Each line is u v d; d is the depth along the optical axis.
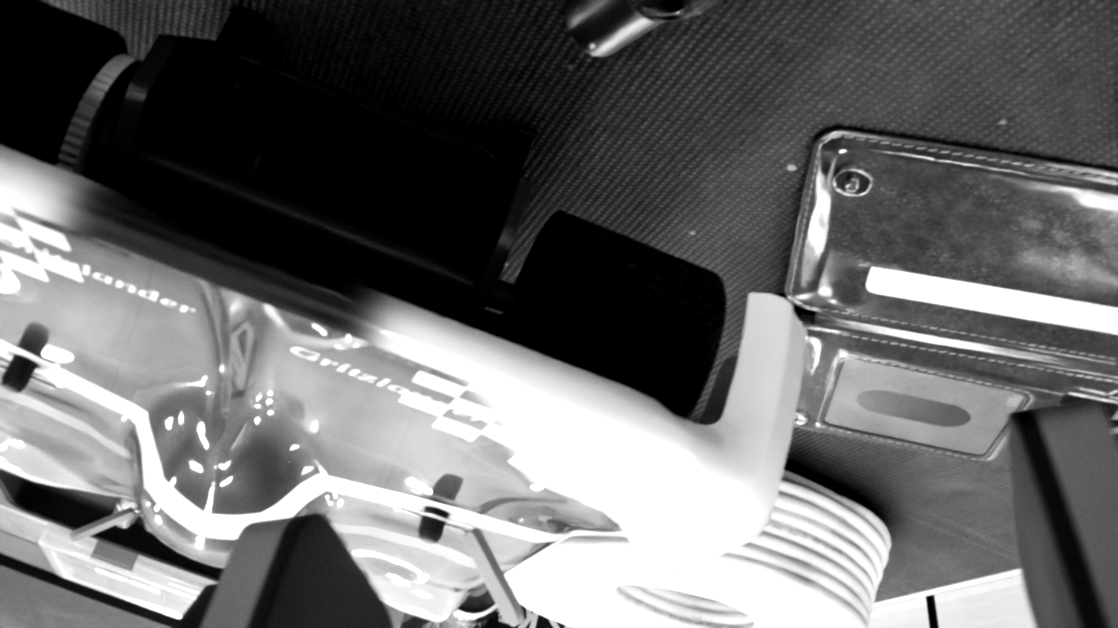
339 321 0.133
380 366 0.174
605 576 0.432
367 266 0.222
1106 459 0.075
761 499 0.147
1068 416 0.079
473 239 0.236
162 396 0.233
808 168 0.268
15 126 0.183
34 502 0.807
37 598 8.522
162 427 0.241
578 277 0.204
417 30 0.262
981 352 0.307
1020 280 0.277
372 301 0.135
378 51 0.273
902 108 0.245
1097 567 0.068
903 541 0.480
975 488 0.413
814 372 0.339
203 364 0.205
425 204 0.228
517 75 0.268
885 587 0.541
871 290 0.297
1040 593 0.082
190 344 0.196
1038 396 0.312
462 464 0.216
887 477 0.423
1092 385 0.305
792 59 0.240
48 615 9.553
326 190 0.233
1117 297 0.273
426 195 0.225
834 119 0.254
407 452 0.221
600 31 0.224
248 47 0.284
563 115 0.278
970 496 0.421
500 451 0.199
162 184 0.230
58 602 8.313
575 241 0.208
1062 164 0.245
